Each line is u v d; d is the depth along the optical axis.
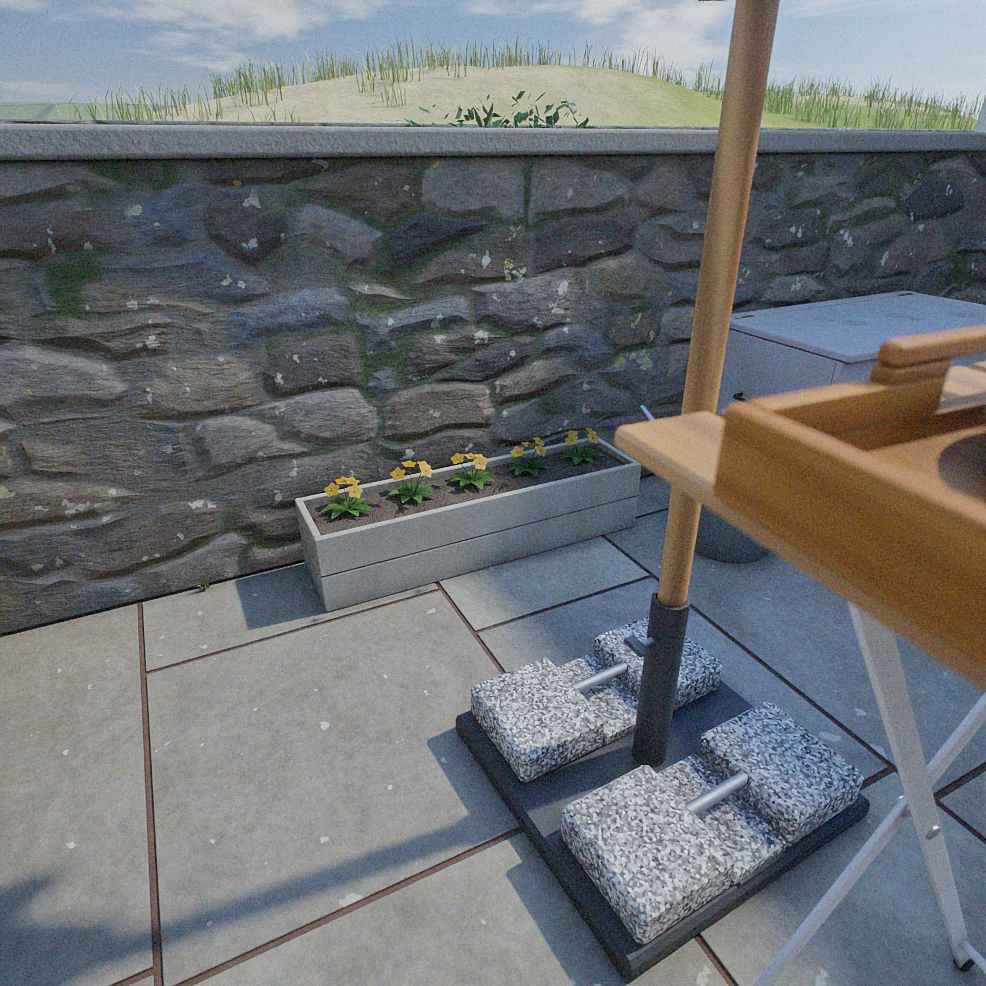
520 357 1.621
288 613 1.408
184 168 1.161
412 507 1.480
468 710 1.164
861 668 1.254
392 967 0.800
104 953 0.815
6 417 1.196
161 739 1.109
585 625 1.369
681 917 0.805
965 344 0.277
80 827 0.966
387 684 1.221
